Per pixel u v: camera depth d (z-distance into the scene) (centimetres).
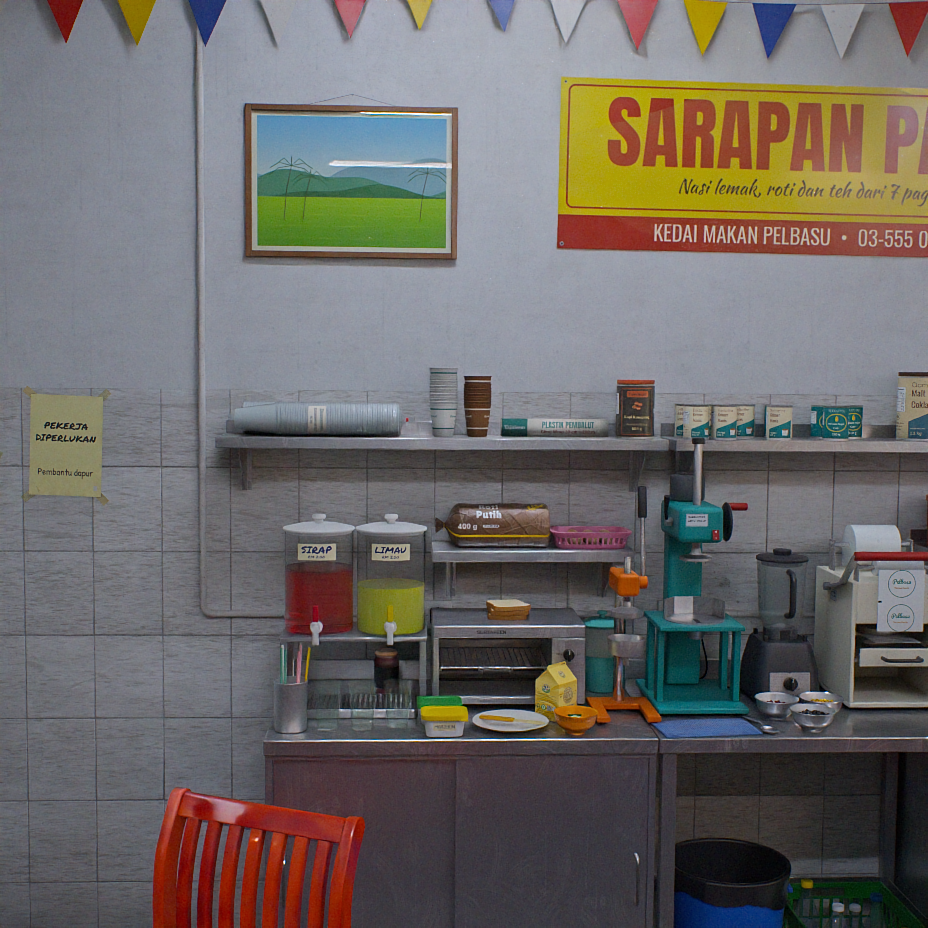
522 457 375.0
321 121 364.0
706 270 373.6
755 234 373.3
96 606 372.0
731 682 345.2
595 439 353.6
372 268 368.6
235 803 262.1
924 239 375.8
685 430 358.9
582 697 343.6
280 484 372.0
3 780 374.6
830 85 371.0
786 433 358.8
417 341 370.9
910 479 381.5
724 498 379.0
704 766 385.0
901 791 384.1
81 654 372.9
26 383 366.1
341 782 317.6
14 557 369.7
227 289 367.0
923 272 376.9
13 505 368.6
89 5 359.0
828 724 322.4
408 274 369.2
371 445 350.4
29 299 364.3
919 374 361.8
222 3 358.1
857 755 387.2
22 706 373.2
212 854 260.0
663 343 374.6
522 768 317.7
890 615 342.7
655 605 380.5
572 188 369.5
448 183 367.1
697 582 359.7
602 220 370.6
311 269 367.7
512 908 320.4
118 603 372.3
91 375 366.9
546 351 373.0
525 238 370.2
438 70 365.2
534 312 371.9
